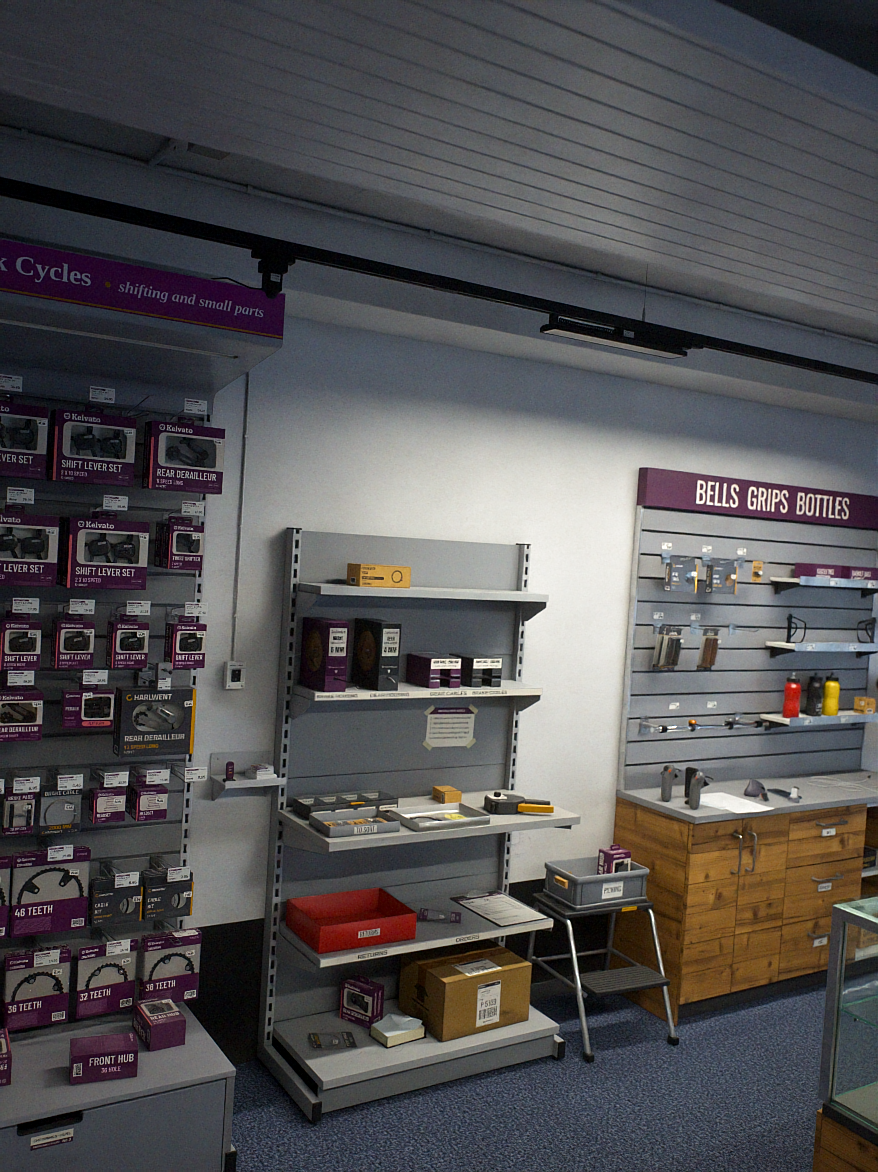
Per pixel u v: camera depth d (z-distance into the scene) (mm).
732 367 4153
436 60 1698
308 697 3445
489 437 3986
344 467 3673
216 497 3436
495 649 4023
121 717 3066
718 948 4179
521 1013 3744
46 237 2783
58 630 2967
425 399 3828
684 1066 3786
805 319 4236
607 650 4364
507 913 3821
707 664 4473
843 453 5075
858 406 4669
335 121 1969
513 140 2007
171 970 3234
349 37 1639
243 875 3570
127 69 1802
